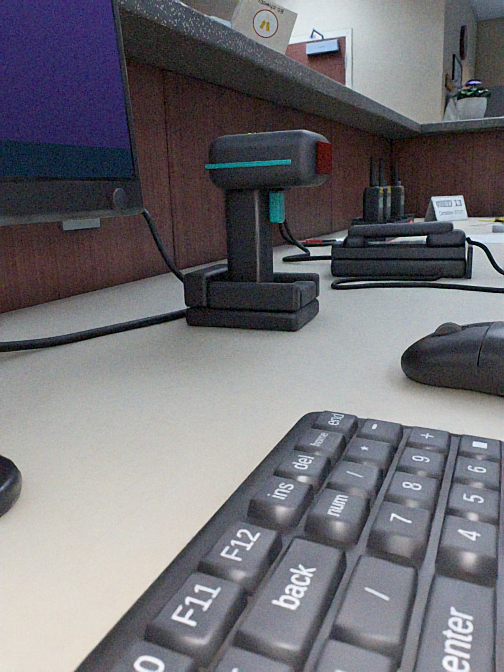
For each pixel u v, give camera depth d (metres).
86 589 0.184
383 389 0.358
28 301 0.688
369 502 0.192
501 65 6.780
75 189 0.329
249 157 0.495
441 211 2.006
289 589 0.144
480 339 0.337
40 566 0.197
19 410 0.344
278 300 0.508
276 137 0.486
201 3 5.461
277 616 0.135
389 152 2.299
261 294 0.512
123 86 0.362
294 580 0.147
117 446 0.289
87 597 0.180
